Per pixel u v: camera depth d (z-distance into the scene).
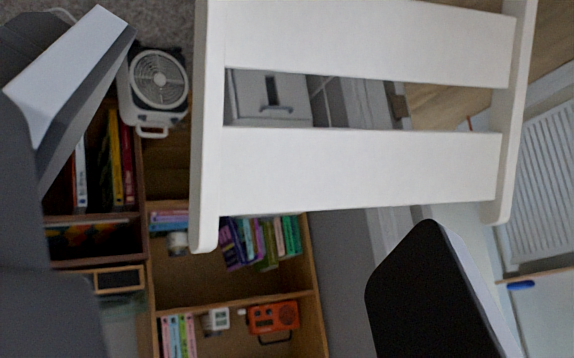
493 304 0.086
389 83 1.862
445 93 2.472
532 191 2.461
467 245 3.956
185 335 1.781
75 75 0.060
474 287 0.087
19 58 0.063
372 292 0.107
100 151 1.914
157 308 1.972
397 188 0.580
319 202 0.536
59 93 0.055
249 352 2.072
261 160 0.499
